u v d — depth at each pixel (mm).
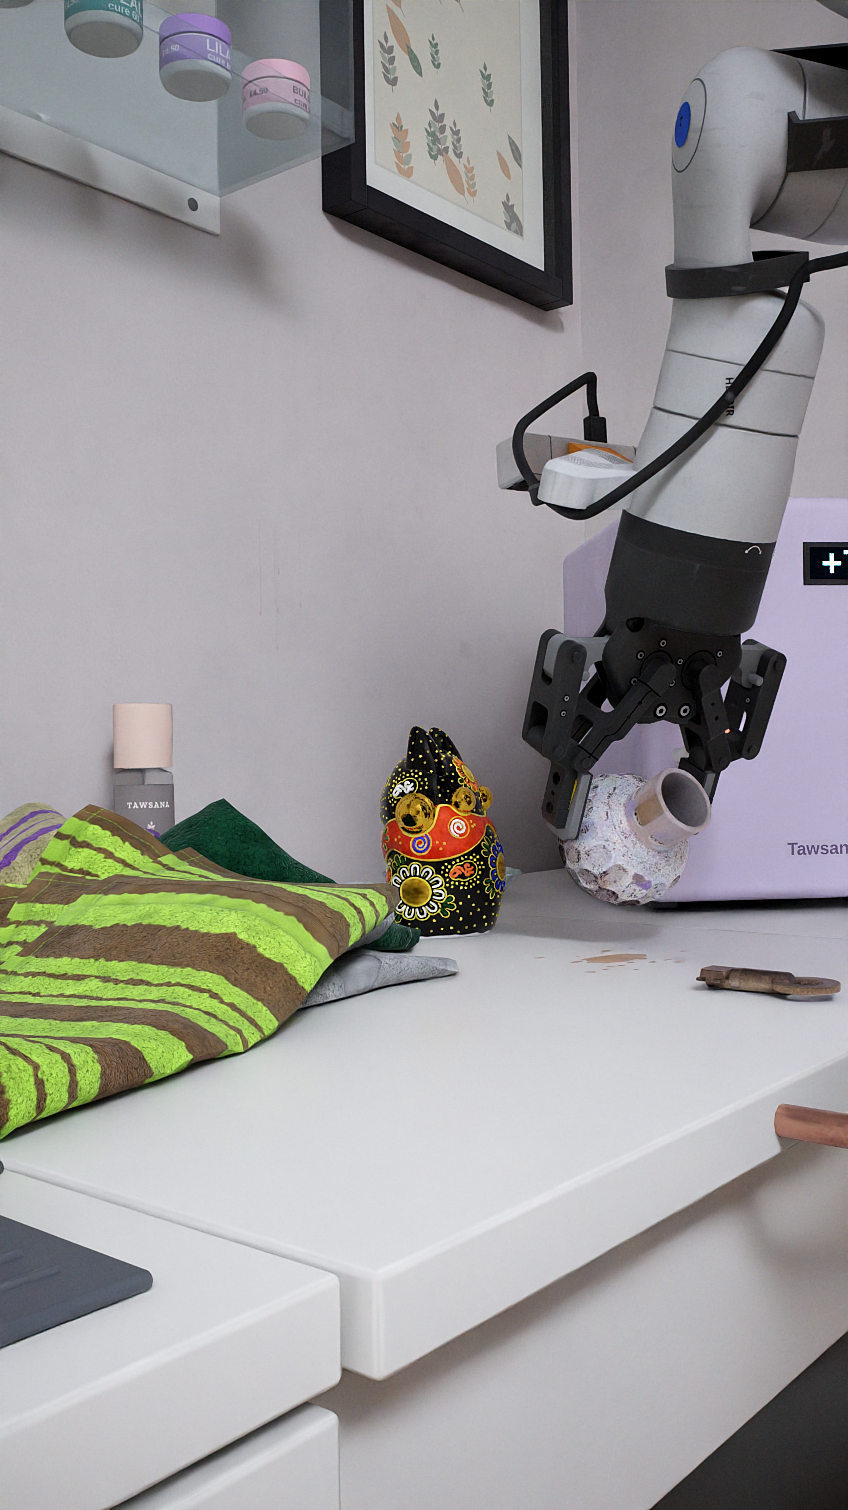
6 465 776
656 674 640
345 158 974
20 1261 255
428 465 1084
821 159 551
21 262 786
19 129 781
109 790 830
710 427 594
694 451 598
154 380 863
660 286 1215
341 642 999
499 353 1164
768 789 827
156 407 864
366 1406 289
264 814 934
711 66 560
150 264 862
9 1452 200
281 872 623
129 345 848
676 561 612
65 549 807
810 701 830
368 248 1030
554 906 887
